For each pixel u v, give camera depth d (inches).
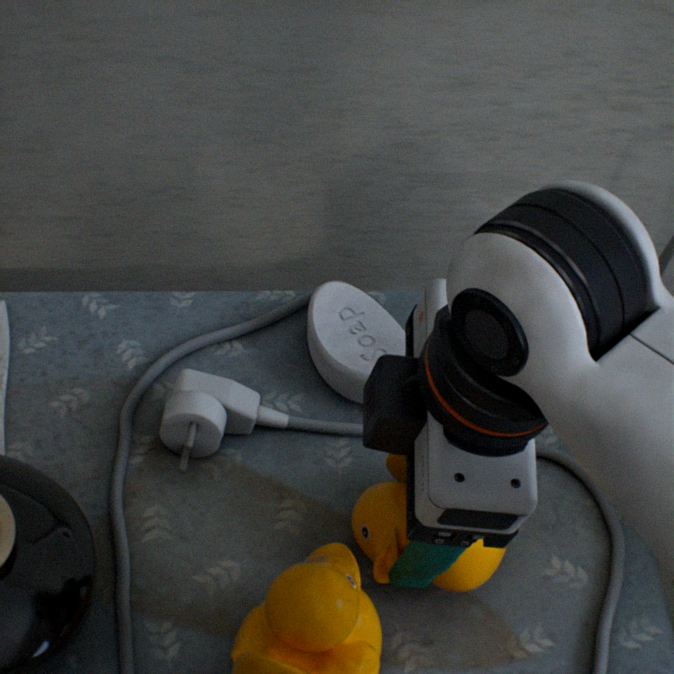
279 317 33.47
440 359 21.52
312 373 32.45
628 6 34.95
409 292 34.65
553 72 36.37
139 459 30.32
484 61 36.04
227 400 30.27
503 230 19.55
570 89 36.80
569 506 29.89
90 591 25.72
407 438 23.73
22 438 30.58
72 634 25.13
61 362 32.33
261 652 24.91
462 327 20.06
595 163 38.67
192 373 30.57
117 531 28.53
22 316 33.39
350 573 25.13
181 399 29.78
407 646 27.15
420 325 24.46
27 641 24.47
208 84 36.13
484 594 28.13
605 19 35.22
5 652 24.23
